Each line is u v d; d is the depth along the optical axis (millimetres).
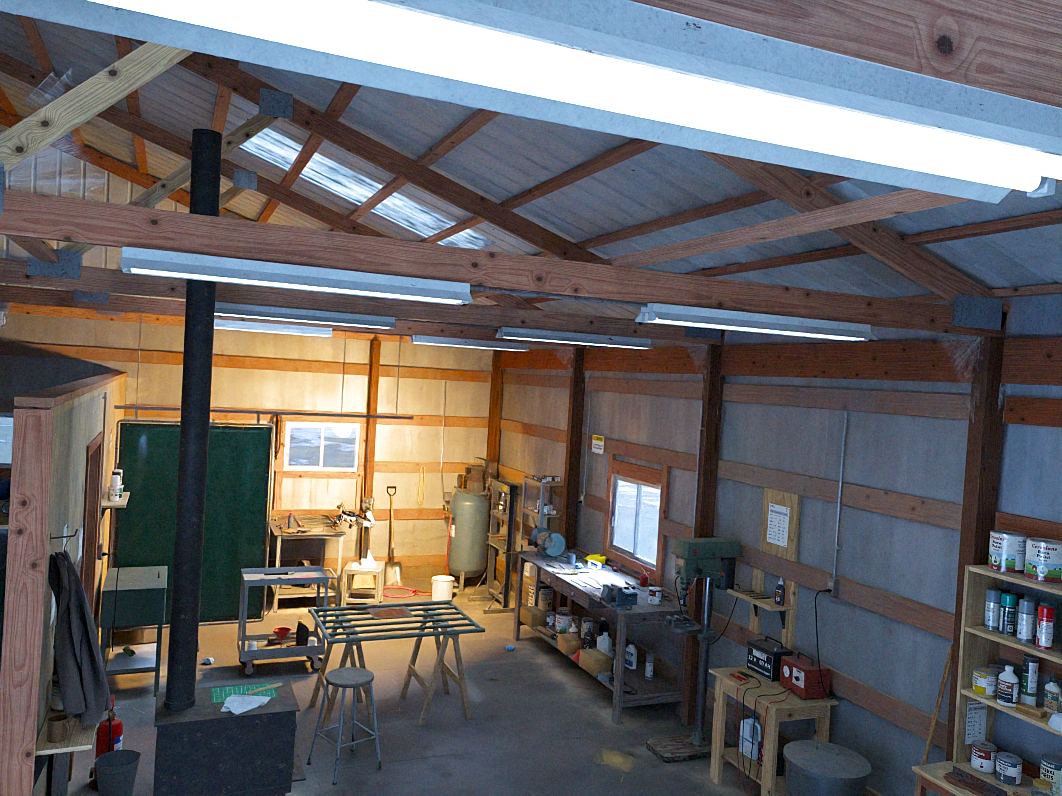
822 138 970
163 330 9710
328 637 6078
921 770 4258
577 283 3512
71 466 4510
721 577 6282
